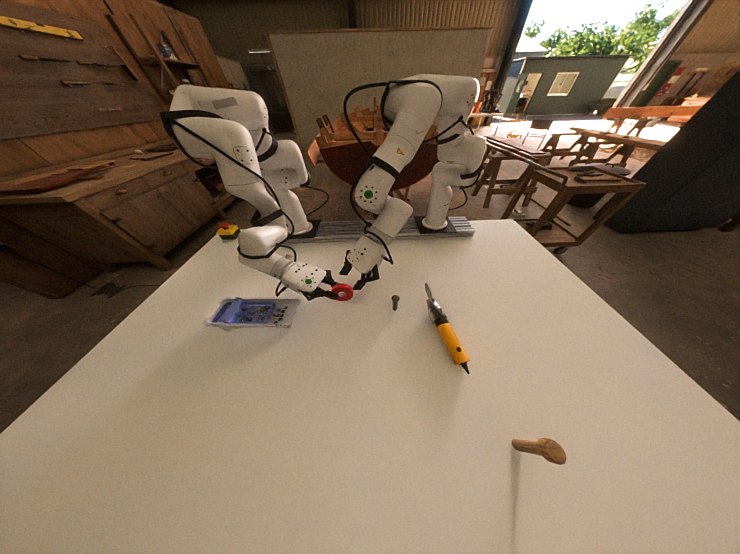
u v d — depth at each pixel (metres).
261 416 0.428
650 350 0.517
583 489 0.341
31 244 1.517
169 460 0.379
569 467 0.361
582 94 10.978
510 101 10.775
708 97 6.987
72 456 0.386
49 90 1.628
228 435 0.405
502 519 0.319
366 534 0.311
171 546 0.306
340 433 0.404
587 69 10.187
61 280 1.651
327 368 0.500
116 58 2.071
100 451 0.391
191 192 2.150
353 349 0.536
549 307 0.625
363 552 0.299
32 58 1.539
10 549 0.307
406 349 0.533
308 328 0.586
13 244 1.442
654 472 0.354
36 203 1.323
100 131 1.934
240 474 0.363
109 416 0.434
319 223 0.975
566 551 0.296
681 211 1.946
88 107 1.848
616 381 0.465
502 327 0.576
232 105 0.425
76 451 0.391
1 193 1.268
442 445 0.387
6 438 0.409
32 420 0.431
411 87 0.408
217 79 3.451
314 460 0.375
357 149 1.383
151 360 0.524
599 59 9.912
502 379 0.473
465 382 0.470
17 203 1.267
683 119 7.425
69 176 1.452
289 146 0.625
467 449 0.382
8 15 1.459
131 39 2.225
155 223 1.786
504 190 2.610
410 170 1.514
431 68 4.521
